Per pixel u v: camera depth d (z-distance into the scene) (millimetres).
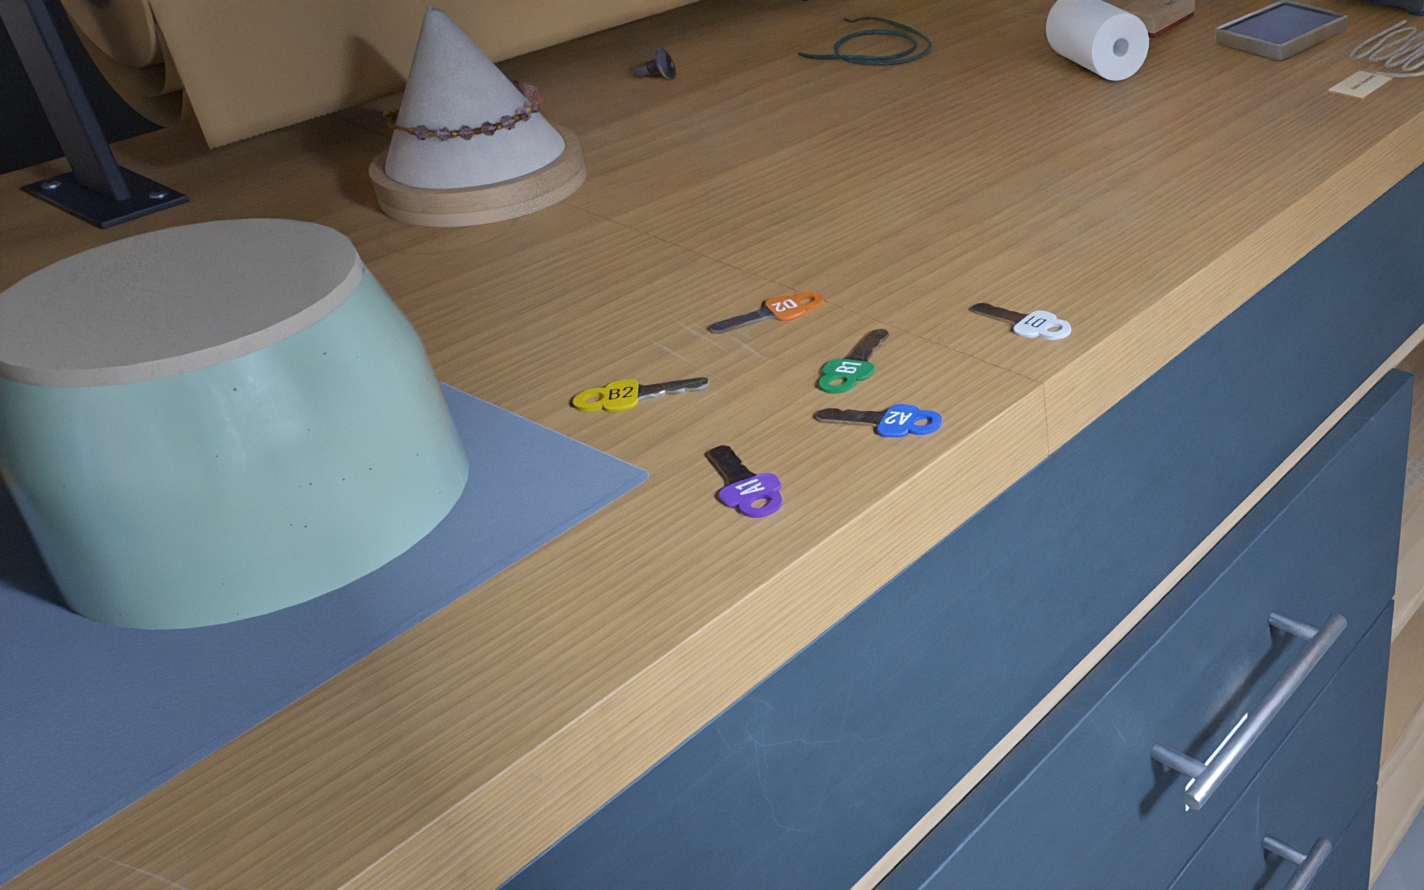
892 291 679
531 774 430
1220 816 900
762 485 541
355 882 387
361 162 780
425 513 505
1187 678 794
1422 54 1001
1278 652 908
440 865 410
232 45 715
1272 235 770
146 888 382
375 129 819
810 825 559
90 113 698
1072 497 663
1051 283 692
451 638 467
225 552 454
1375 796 1209
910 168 802
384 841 398
